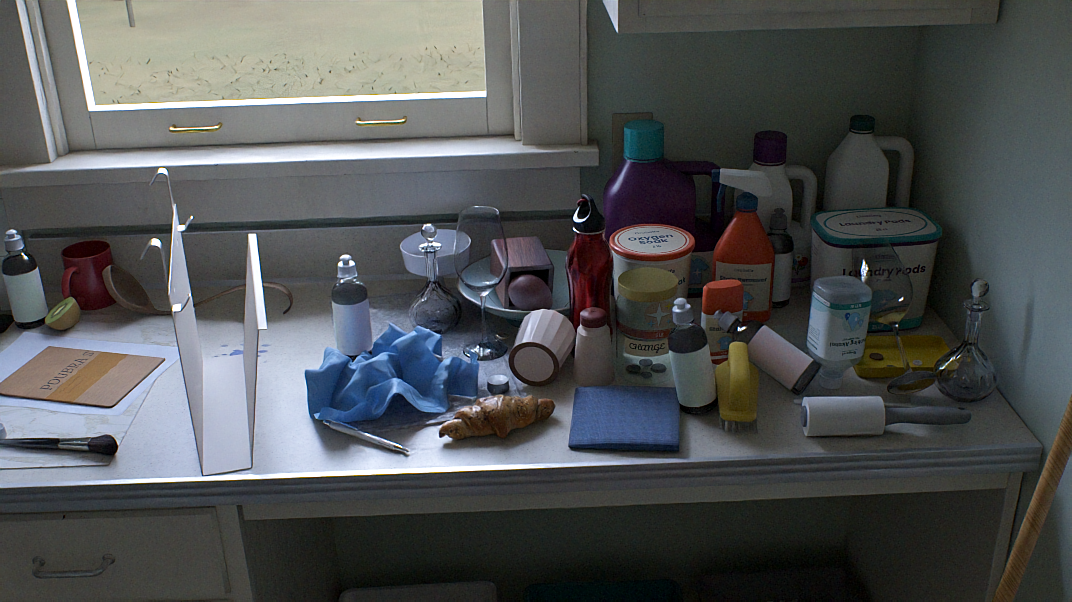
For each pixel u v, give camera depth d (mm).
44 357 1735
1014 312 1535
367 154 1871
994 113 1575
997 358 1596
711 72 1873
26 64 1805
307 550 1967
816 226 1728
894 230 1706
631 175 1813
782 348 1572
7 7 1765
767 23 1529
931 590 1825
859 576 2222
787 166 1860
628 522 2266
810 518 2278
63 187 1900
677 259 1691
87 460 1477
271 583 1679
